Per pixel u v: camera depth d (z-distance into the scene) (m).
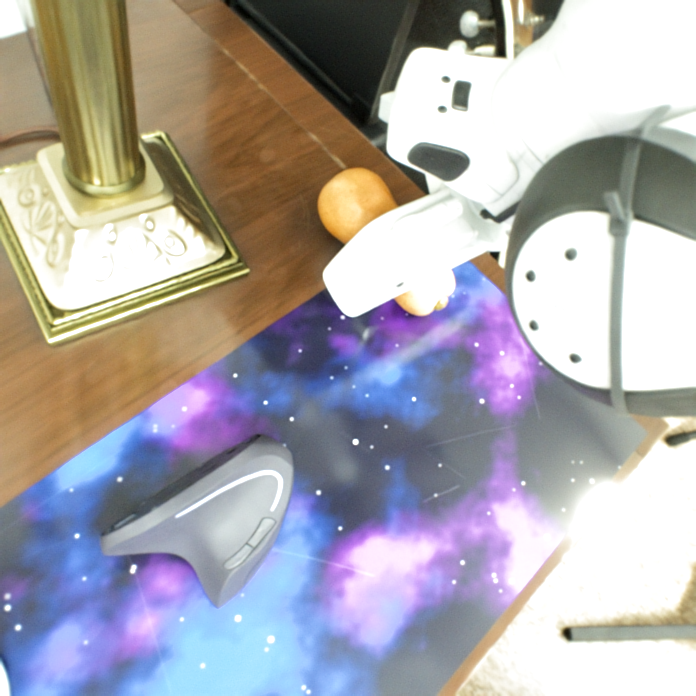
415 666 0.374
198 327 0.448
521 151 0.300
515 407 0.474
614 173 0.187
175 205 0.431
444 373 0.474
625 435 0.484
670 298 0.178
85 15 0.293
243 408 0.426
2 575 0.349
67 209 0.396
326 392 0.445
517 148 0.301
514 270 0.221
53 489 0.376
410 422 0.449
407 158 0.322
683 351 0.183
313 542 0.395
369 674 0.366
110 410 0.407
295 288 0.482
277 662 0.359
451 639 0.385
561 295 0.202
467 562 0.410
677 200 0.174
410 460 0.435
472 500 0.431
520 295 0.220
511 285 0.224
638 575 1.059
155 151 0.475
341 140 0.568
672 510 1.132
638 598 1.040
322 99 0.587
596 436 0.478
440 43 0.633
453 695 0.372
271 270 0.485
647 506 1.125
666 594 1.054
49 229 0.416
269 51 0.603
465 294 0.515
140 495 0.385
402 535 0.409
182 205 0.445
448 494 0.430
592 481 0.459
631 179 0.181
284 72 0.593
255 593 0.373
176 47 0.577
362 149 0.568
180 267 0.443
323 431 0.431
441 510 0.423
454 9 0.601
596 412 0.488
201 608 0.363
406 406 0.454
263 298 0.472
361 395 0.450
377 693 0.362
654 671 0.989
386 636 0.378
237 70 0.581
